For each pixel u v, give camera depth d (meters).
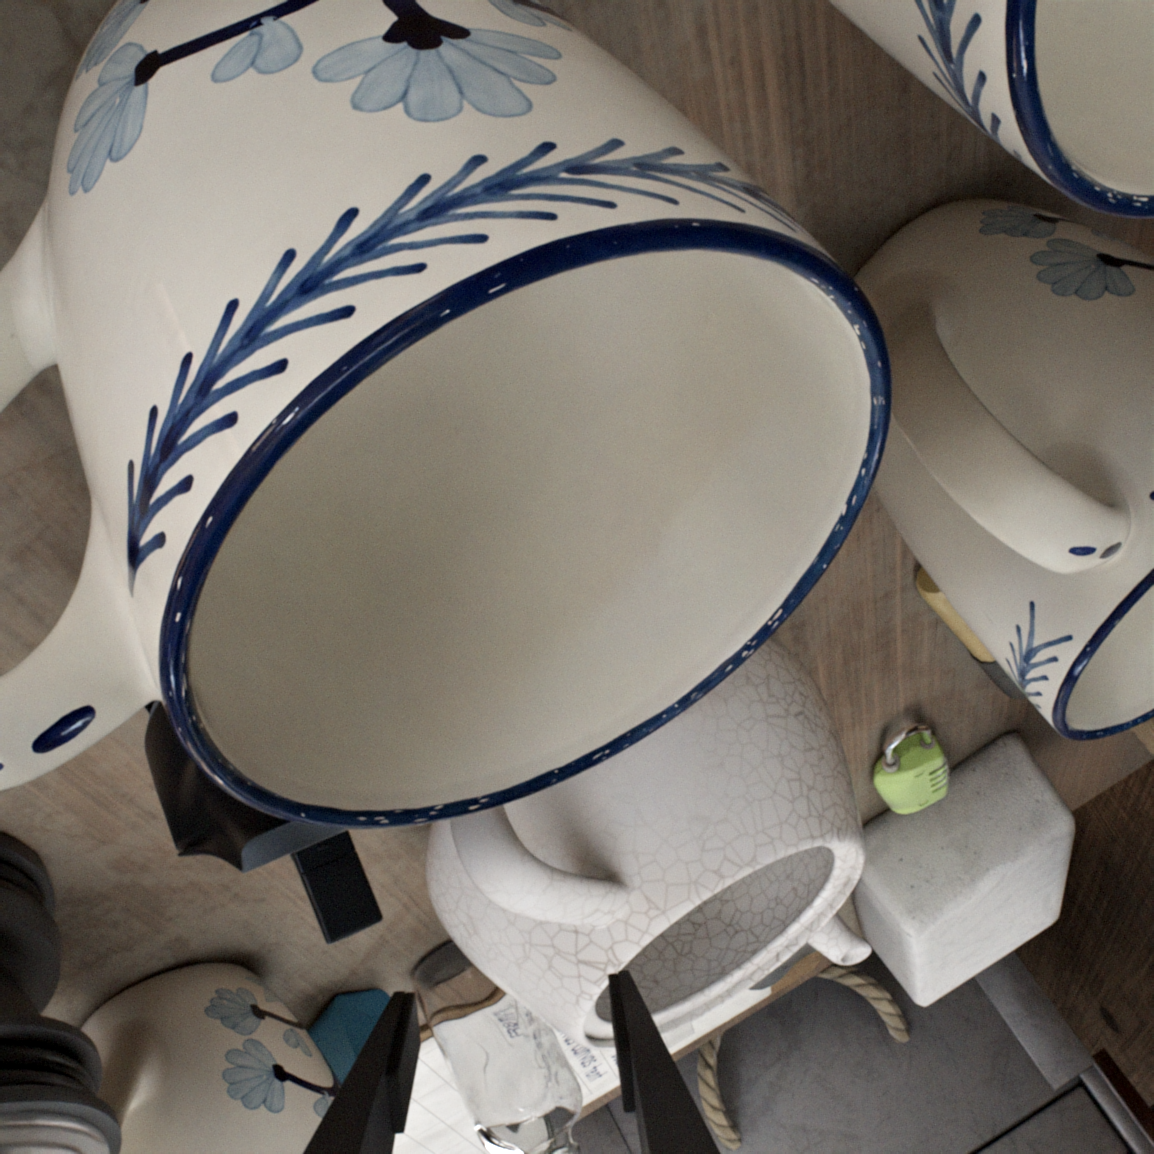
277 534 0.189
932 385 0.230
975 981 0.765
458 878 0.336
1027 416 0.250
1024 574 0.250
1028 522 0.214
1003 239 0.274
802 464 0.166
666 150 0.123
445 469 0.205
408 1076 0.215
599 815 0.315
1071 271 0.261
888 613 0.440
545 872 0.285
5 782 0.130
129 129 0.138
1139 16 0.167
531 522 0.197
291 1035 0.377
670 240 0.112
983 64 0.122
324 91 0.125
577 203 0.111
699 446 0.183
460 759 0.173
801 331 0.155
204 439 0.113
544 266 0.107
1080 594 0.239
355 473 0.204
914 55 0.136
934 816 0.577
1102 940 1.037
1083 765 0.694
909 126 0.274
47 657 0.127
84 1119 0.267
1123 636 0.304
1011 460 0.213
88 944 0.352
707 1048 0.750
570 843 0.316
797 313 0.153
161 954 0.375
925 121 0.275
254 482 0.109
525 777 0.173
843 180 0.276
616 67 0.141
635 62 0.229
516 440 0.204
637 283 0.189
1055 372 0.249
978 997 0.759
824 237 0.287
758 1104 0.758
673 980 0.395
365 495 0.202
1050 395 0.248
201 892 0.360
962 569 0.267
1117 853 0.908
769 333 0.163
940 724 0.541
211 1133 0.338
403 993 0.234
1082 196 0.136
